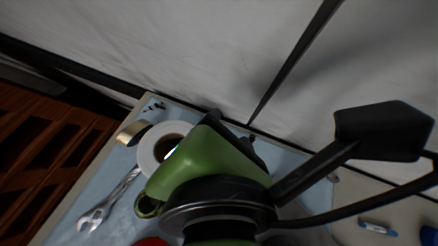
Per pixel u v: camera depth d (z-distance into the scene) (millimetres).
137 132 244
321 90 150
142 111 317
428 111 126
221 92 244
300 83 151
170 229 50
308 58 119
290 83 157
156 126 229
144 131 265
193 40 148
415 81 105
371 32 86
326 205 332
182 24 133
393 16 76
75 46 287
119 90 475
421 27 76
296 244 259
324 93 153
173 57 193
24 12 226
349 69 115
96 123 873
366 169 373
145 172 202
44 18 221
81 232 243
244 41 126
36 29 276
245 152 88
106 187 272
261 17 101
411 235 342
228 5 101
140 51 210
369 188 367
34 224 750
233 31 120
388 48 91
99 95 1012
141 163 205
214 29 125
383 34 85
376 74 110
